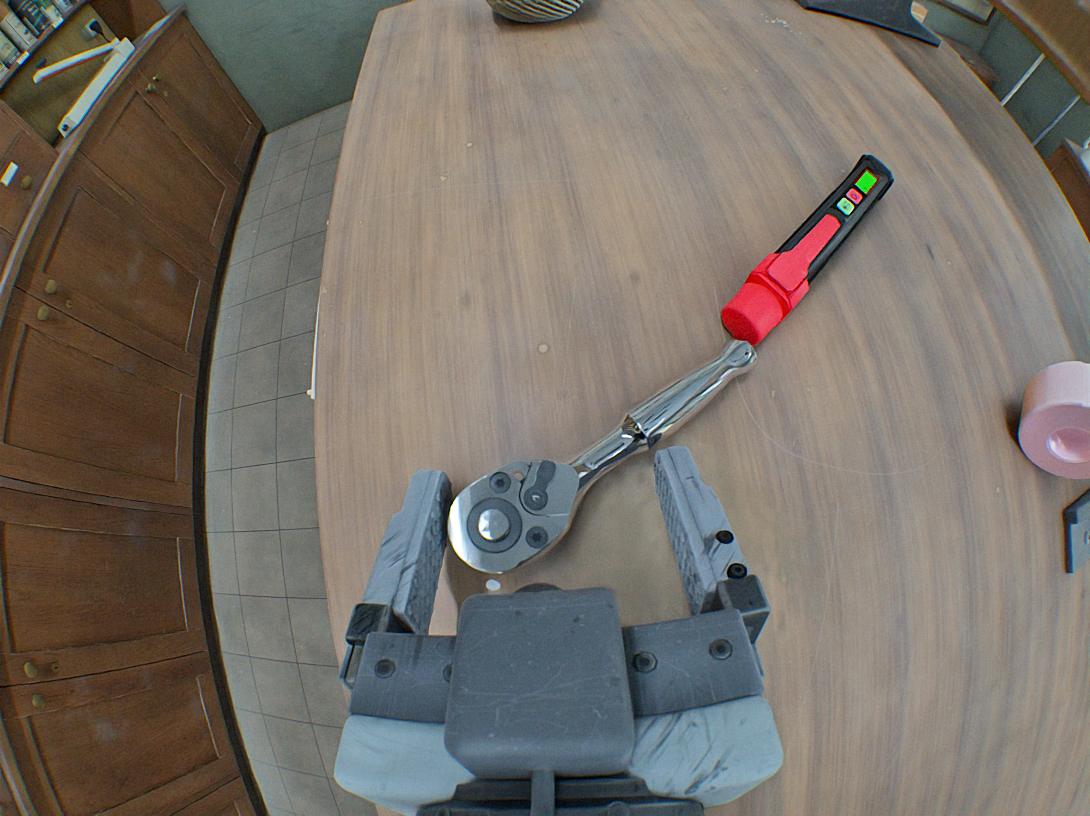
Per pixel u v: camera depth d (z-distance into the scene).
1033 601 0.114
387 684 0.069
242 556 1.081
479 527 0.127
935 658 0.120
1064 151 0.686
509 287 0.180
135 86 0.713
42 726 0.289
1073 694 0.084
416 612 0.101
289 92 1.412
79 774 0.310
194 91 1.015
